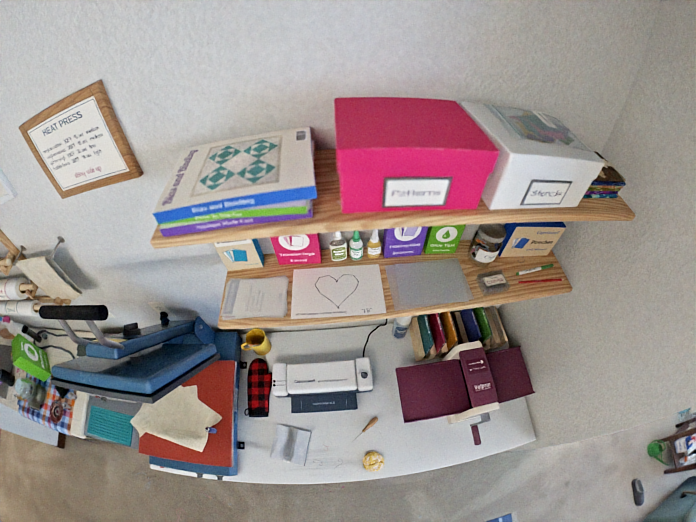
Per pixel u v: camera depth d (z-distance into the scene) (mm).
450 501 1312
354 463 827
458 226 675
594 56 364
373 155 331
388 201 394
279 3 303
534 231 672
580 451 1404
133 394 435
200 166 403
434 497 1336
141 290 820
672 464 1102
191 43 321
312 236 648
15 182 377
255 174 382
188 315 980
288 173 382
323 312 642
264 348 1031
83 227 560
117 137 395
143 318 975
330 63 396
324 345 1104
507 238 703
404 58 399
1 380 645
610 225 572
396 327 1052
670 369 371
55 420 700
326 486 1385
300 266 723
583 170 368
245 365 1029
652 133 387
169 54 324
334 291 678
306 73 405
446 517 1246
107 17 229
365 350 1095
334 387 932
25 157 346
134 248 660
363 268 721
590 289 662
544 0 294
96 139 384
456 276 709
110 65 298
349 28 351
